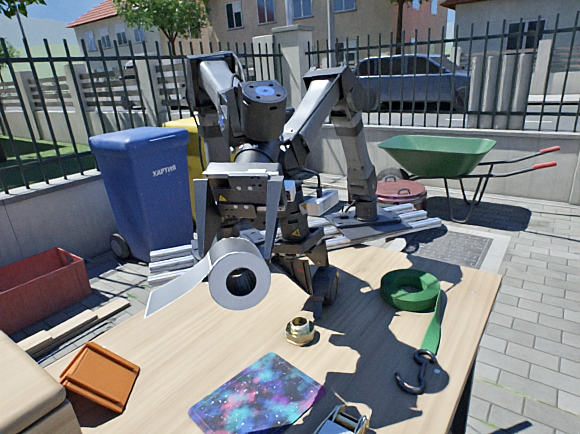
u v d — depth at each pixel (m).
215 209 0.501
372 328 0.673
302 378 0.570
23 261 2.248
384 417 0.499
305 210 0.704
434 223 1.058
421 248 2.579
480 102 3.384
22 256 2.394
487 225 2.867
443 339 0.633
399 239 2.734
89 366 0.548
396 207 1.173
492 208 3.184
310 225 1.087
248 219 0.669
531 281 2.117
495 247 2.524
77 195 2.613
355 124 0.858
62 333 1.864
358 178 0.966
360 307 0.734
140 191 2.321
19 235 2.361
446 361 0.586
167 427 0.505
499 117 3.361
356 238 0.969
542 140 3.144
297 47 4.166
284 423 0.498
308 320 0.658
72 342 1.856
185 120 2.850
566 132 3.082
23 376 0.264
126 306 2.124
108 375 0.559
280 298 0.780
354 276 0.844
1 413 0.235
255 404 0.530
